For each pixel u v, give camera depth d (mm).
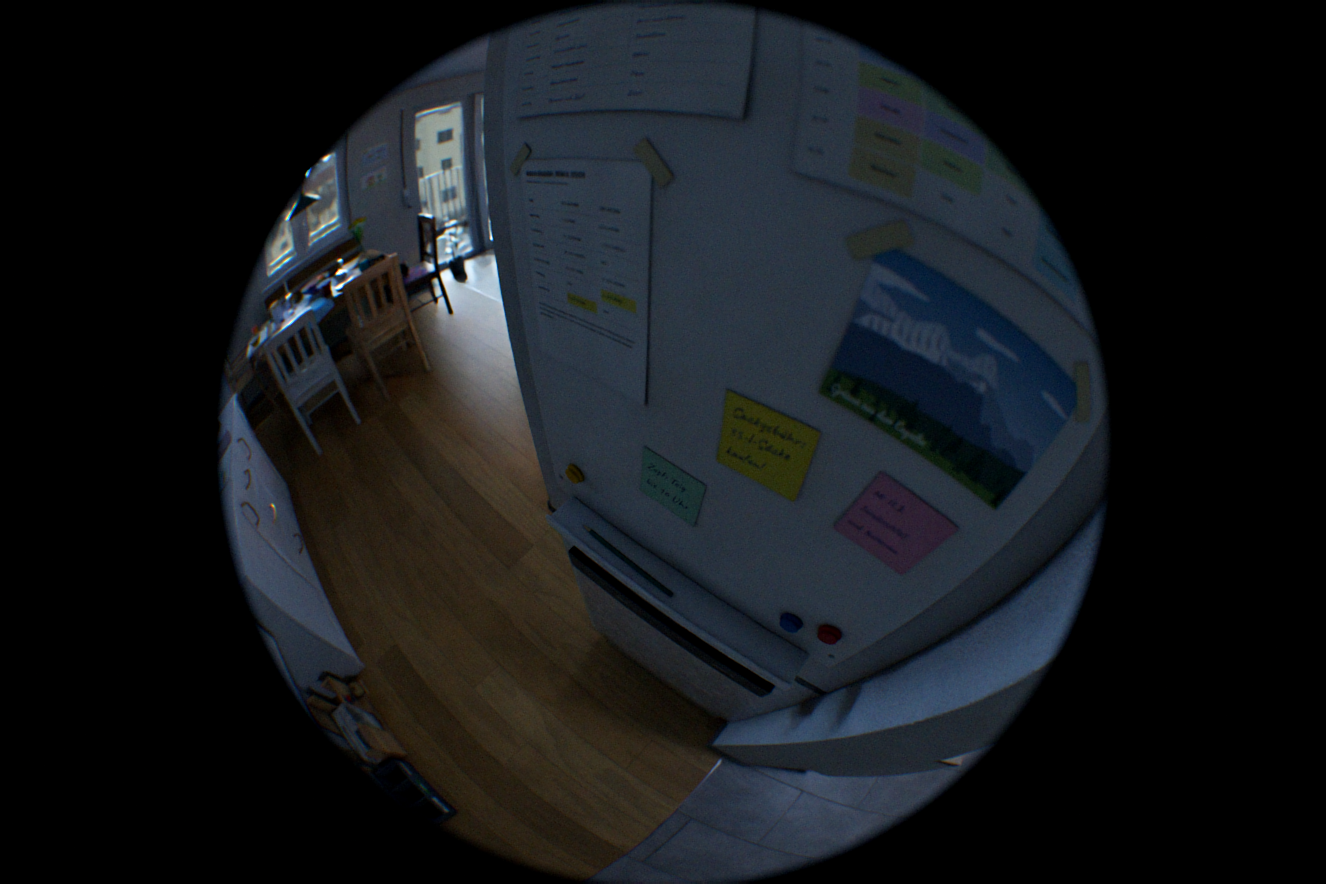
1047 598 159
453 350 2649
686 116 178
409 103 1969
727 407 304
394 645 1259
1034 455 157
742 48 125
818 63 111
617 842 827
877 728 300
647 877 688
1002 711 156
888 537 271
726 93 152
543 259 331
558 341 390
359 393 2304
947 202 125
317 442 1966
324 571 1403
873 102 112
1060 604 136
